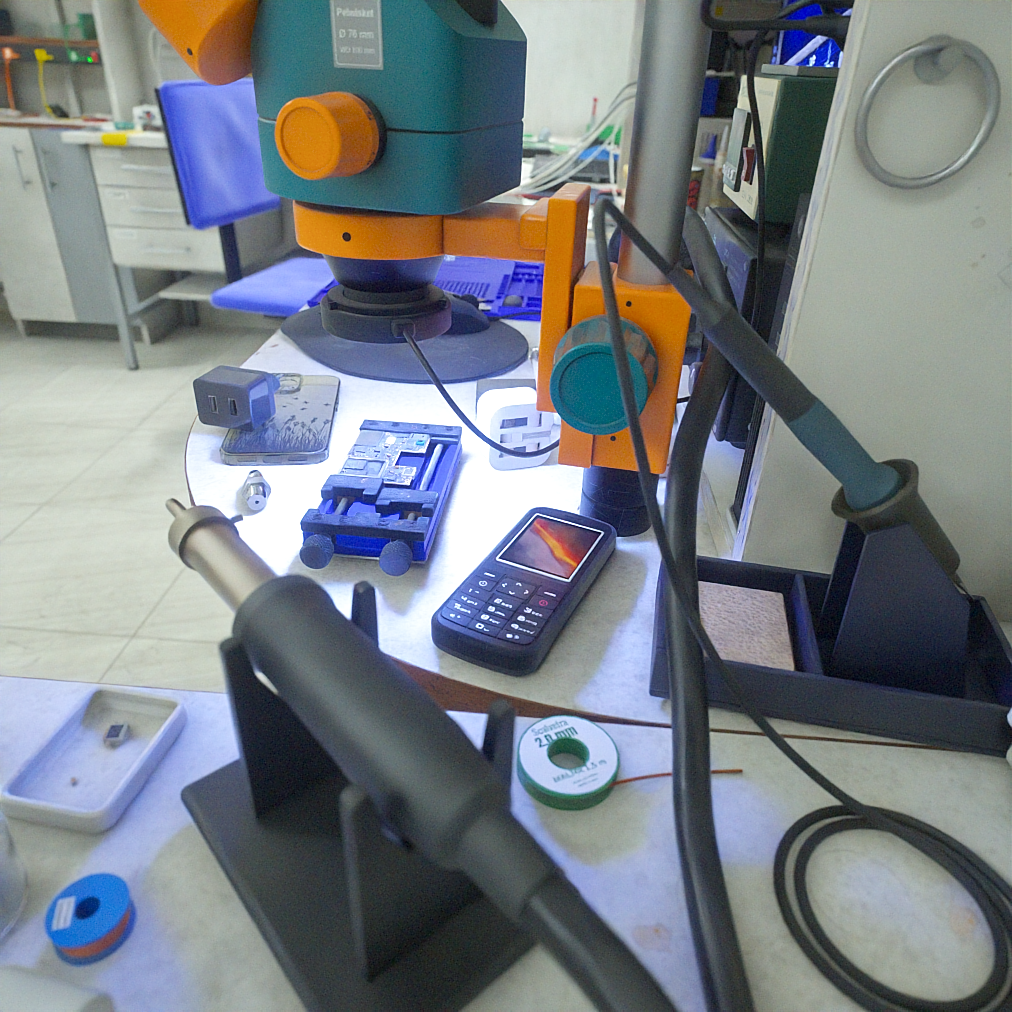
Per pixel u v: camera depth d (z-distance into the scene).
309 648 0.242
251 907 0.252
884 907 0.272
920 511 0.318
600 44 2.602
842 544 0.359
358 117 0.330
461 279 0.987
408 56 0.332
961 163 0.300
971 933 0.265
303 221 0.406
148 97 2.781
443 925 0.248
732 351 0.303
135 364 2.705
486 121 0.379
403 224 0.393
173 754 0.319
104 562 1.720
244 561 0.289
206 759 0.317
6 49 2.553
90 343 2.936
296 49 0.346
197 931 0.256
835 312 0.340
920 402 0.358
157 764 0.314
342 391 0.660
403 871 0.219
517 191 1.632
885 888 0.279
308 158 0.325
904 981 0.250
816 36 0.858
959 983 0.251
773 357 0.304
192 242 2.473
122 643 1.493
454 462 0.527
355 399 0.646
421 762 0.205
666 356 0.408
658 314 0.398
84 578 1.667
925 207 0.317
